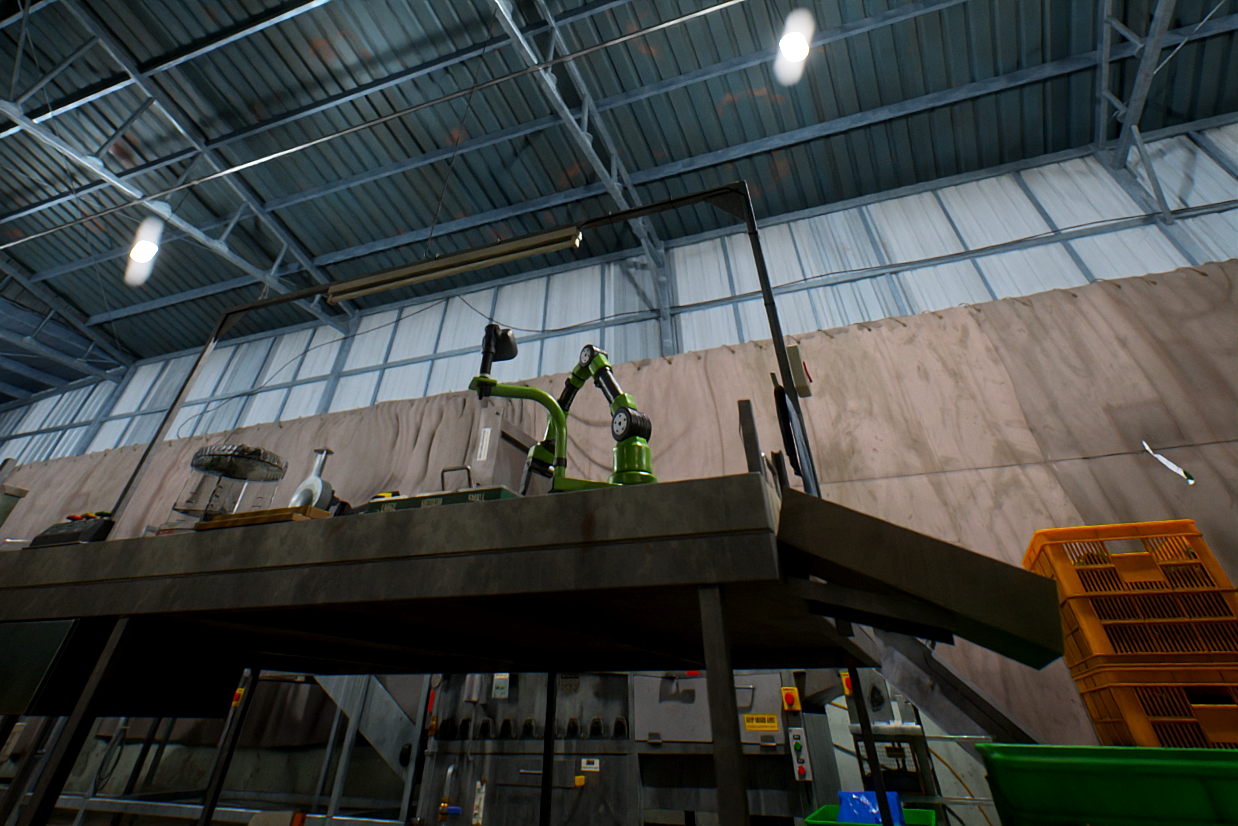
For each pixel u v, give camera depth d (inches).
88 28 214.72
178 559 43.47
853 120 211.68
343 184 250.55
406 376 259.04
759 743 95.00
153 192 270.27
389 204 260.51
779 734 94.73
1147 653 57.95
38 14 223.54
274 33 217.98
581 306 248.78
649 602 49.12
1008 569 27.00
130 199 274.17
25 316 306.66
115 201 277.22
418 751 112.20
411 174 249.54
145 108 225.27
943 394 167.96
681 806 94.85
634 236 258.78
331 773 163.27
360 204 263.00
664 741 99.51
